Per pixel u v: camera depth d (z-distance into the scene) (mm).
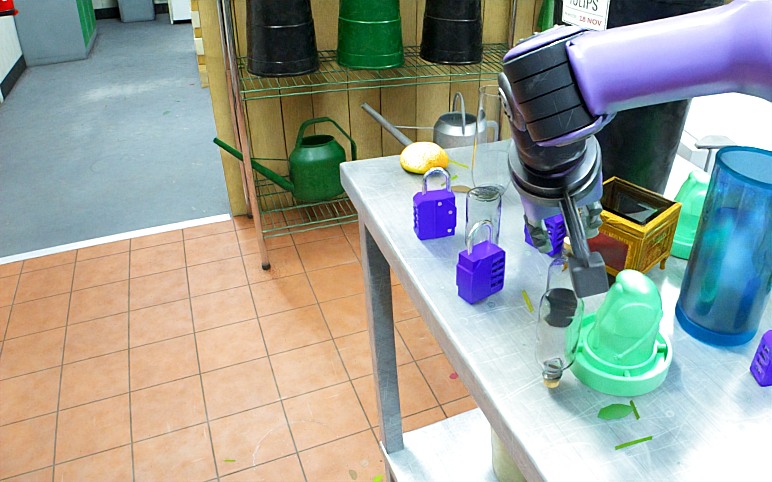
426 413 1600
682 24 254
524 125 344
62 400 1394
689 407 563
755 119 1413
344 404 1578
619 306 545
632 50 263
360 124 2390
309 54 1838
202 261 2001
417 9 2262
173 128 2907
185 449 1360
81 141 2659
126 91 3288
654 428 534
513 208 845
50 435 1298
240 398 1529
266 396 1552
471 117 2456
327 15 2080
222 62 1953
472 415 1363
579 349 589
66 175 2363
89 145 2632
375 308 1014
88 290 1770
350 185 851
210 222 2212
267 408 1518
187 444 1373
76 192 2257
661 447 517
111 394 1448
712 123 1331
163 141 2764
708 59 250
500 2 2445
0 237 1917
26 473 1195
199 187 2430
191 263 1982
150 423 1400
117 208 2202
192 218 2221
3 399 1347
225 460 1357
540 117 290
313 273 2044
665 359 593
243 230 2203
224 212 2291
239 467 1351
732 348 648
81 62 3687
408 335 1852
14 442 1253
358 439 1489
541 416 528
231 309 1819
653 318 549
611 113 292
